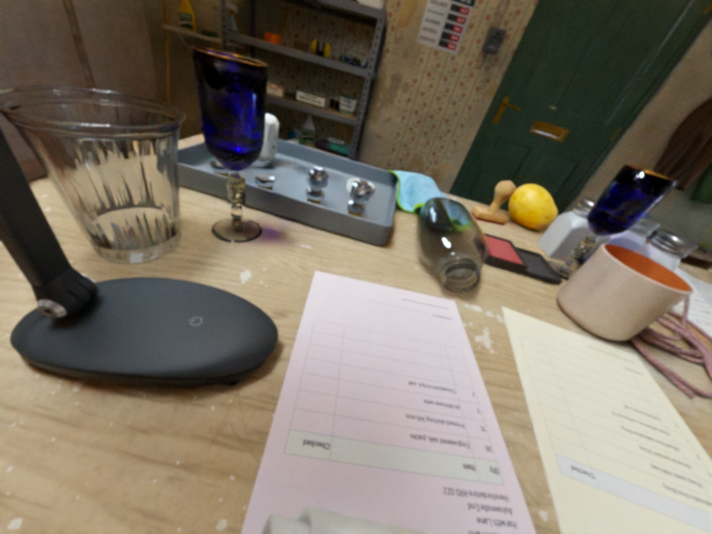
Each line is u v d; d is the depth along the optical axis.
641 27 1.639
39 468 0.111
